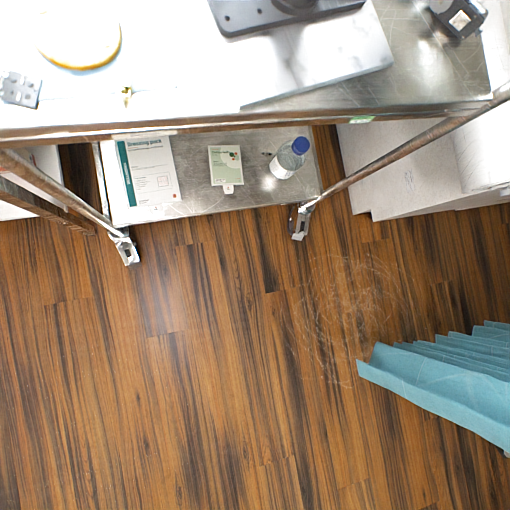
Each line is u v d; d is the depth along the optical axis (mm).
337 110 375
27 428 1008
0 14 288
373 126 1102
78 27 291
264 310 1217
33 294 1033
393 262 1366
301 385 1235
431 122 863
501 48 596
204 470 1130
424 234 1413
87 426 1049
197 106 328
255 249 1222
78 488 1032
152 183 820
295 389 1228
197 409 1137
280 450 1200
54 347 1039
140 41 317
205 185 889
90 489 1041
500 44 596
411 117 434
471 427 691
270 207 1246
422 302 1390
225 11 320
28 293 1030
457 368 791
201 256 1172
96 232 1084
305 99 358
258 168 929
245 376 1185
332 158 1324
